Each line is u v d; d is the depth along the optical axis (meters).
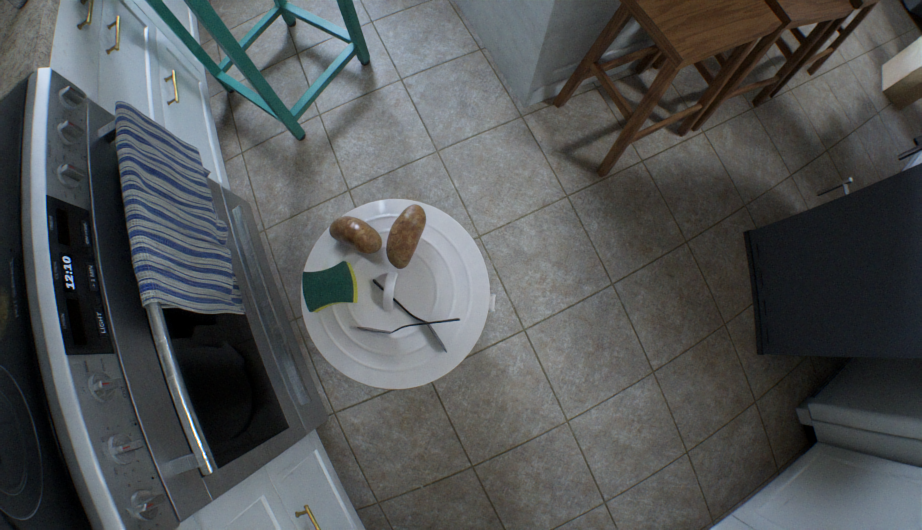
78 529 0.287
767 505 0.885
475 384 1.191
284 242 1.305
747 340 1.190
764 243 1.165
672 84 1.424
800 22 0.795
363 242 0.622
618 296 1.243
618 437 1.137
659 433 1.133
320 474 0.950
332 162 1.366
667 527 1.049
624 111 1.061
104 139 0.585
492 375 1.196
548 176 1.339
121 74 0.765
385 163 1.361
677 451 1.114
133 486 0.359
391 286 0.642
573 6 0.927
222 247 0.779
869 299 0.712
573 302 1.242
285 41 1.500
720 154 1.351
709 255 1.264
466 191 1.332
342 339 0.651
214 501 0.527
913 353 0.554
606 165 1.265
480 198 1.326
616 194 1.321
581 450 1.133
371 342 0.646
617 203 1.313
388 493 1.113
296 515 0.722
